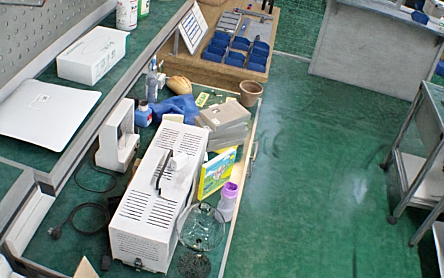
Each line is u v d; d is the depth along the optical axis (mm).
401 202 2306
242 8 2977
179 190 1127
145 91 1722
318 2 5761
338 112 3334
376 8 3050
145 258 1051
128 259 1077
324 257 2125
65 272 1051
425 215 2483
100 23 1314
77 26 1286
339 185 2615
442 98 2208
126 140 1466
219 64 2201
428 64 3432
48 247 1105
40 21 958
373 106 3523
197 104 1814
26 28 900
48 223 1176
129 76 1088
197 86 1934
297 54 4105
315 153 2848
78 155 853
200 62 2191
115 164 1388
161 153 1236
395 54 3463
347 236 2266
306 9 5368
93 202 1265
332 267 2074
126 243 1022
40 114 812
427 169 2081
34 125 788
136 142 1481
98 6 1303
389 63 3536
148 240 987
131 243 1016
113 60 1085
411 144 3139
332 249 2176
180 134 1322
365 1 3151
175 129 1339
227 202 1234
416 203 2252
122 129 1354
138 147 1531
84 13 1212
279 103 3294
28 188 645
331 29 3468
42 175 737
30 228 1093
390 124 3329
